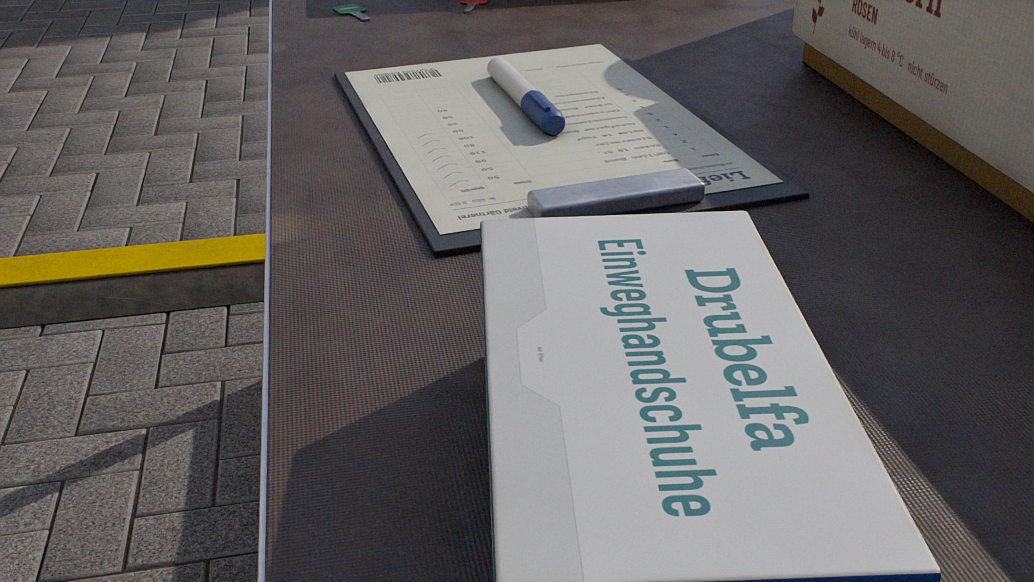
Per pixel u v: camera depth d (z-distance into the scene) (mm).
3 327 2053
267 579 386
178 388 1872
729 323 396
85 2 4061
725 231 460
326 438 456
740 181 664
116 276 2128
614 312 404
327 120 778
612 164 690
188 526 1572
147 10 3959
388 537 403
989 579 382
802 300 548
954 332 520
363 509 417
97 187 2608
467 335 524
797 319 398
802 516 306
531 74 845
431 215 630
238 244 2222
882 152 711
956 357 502
